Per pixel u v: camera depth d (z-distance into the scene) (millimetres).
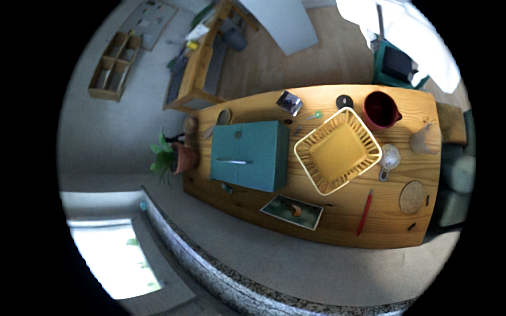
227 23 1361
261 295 143
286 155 399
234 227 438
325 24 988
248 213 483
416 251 148
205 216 486
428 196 176
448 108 194
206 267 213
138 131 912
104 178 513
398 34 56
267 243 356
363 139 282
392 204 249
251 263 261
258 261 271
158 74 979
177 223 381
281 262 270
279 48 1280
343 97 319
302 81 1148
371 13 65
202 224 419
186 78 835
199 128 663
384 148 244
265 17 699
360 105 310
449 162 166
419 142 211
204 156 627
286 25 797
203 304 174
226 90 1653
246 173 380
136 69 741
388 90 260
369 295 105
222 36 1391
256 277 214
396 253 193
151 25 642
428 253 103
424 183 195
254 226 461
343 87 333
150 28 654
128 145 829
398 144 252
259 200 461
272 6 598
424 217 175
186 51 961
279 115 436
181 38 1060
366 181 298
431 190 175
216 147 449
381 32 78
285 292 170
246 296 157
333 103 350
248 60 1499
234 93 1572
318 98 373
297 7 612
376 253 233
